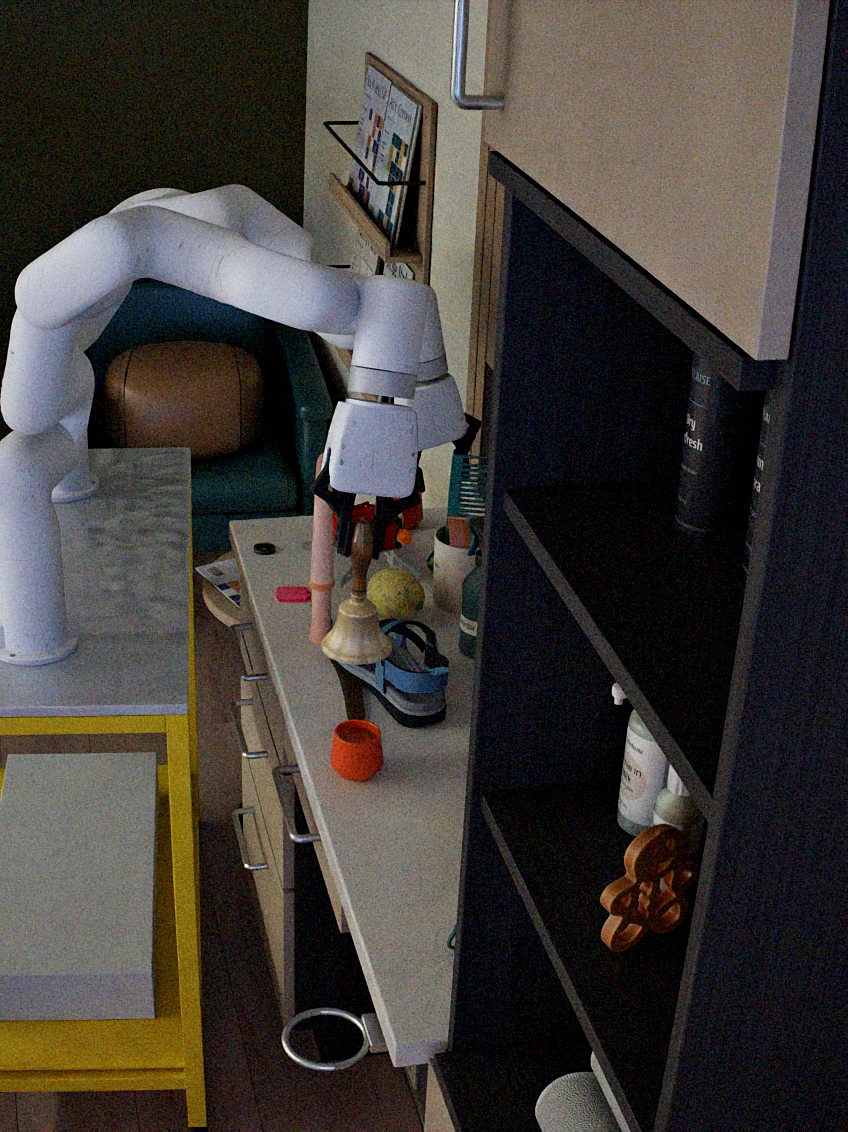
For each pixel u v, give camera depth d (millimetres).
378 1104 2585
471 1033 1598
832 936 971
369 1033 1688
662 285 902
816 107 728
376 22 3269
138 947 2537
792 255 760
